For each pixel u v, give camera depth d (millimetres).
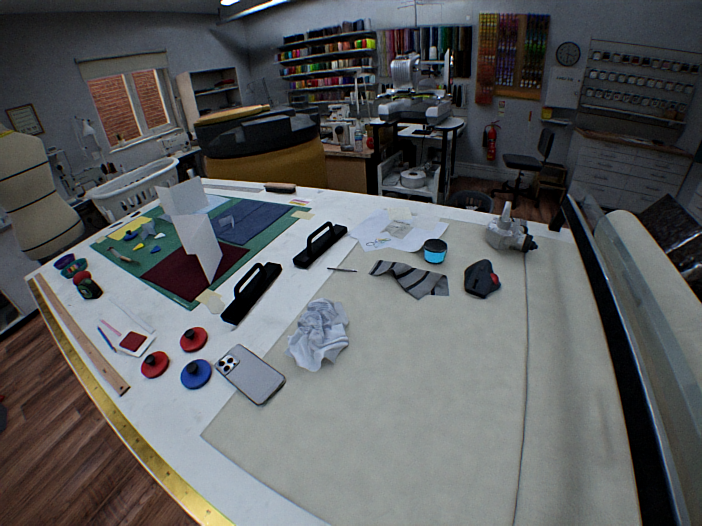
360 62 3348
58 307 664
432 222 926
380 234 884
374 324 588
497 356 488
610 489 262
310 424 414
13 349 1548
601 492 262
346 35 3239
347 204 1090
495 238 746
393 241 846
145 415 416
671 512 151
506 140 3262
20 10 1441
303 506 308
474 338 531
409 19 2912
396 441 382
